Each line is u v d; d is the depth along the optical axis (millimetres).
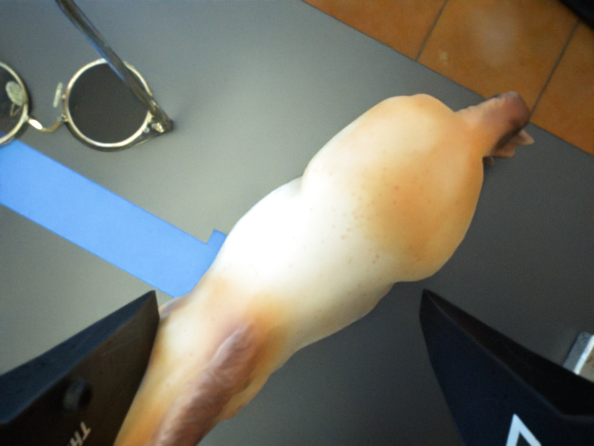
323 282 115
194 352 110
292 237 116
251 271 118
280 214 119
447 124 120
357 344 239
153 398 105
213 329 112
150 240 236
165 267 236
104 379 94
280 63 235
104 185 235
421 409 240
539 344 240
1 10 232
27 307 236
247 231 125
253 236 122
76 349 89
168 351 113
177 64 234
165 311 134
